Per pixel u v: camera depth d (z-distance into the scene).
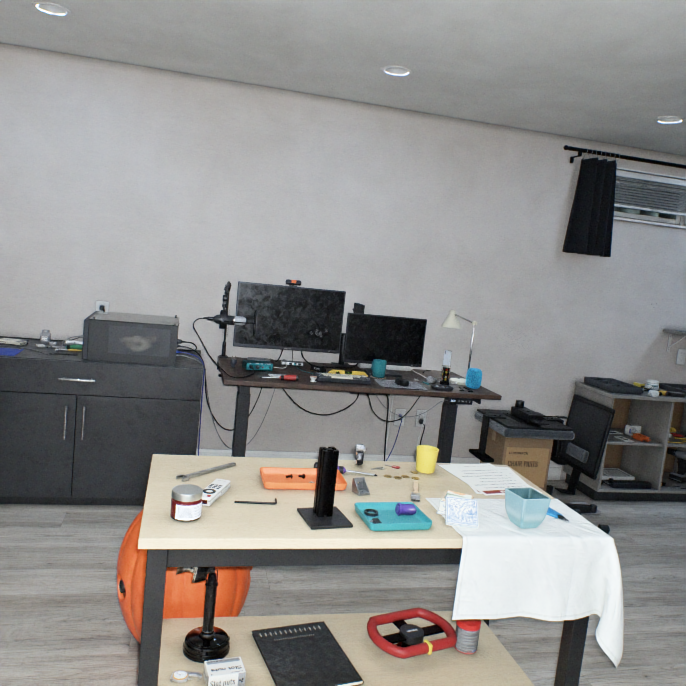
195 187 3.848
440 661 1.985
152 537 1.451
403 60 3.092
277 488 1.824
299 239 4.029
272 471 1.940
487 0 2.316
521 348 4.475
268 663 1.863
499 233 4.322
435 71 3.211
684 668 2.477
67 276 3.757
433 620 2.113
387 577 2.949
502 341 4.435
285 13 2.647
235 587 2.208
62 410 3.241
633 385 4.388
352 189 4.060
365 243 4.126
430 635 2.120
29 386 3.190
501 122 4.129
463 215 4.248
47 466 3.261
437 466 2.197
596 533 1.743
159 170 3.790
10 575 2.631
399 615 2.105
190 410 3.384
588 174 4.293
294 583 2.807
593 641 2.598
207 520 1.572
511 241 4.349
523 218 4.346
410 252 4.201
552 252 4.428
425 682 1.877
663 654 2.558
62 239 3.724
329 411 4.226
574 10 2.323
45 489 3.275
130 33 3.119
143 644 1.495
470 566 1.632
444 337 4.336
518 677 1.947
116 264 3.808
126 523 3.221
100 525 3.169
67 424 3.255
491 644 2.106
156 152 3.773
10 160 3.608
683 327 4.746
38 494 3.270
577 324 4.547
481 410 4.369
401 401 4.330
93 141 3.690
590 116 3.754
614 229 4.510
